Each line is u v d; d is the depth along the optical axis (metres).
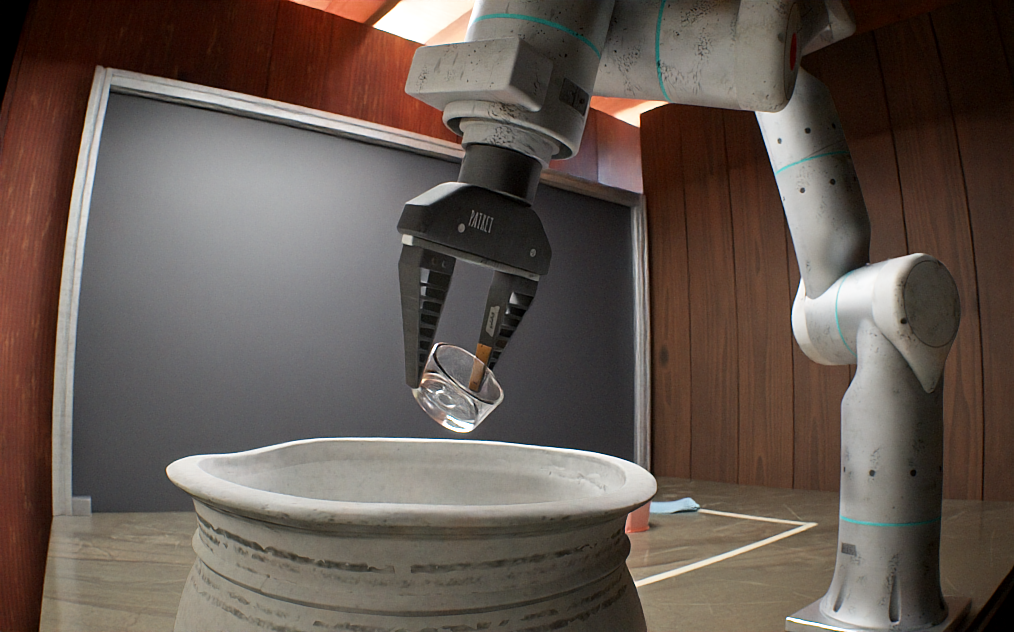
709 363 2.024
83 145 1.191
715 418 1.983
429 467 0.526
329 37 1.675
